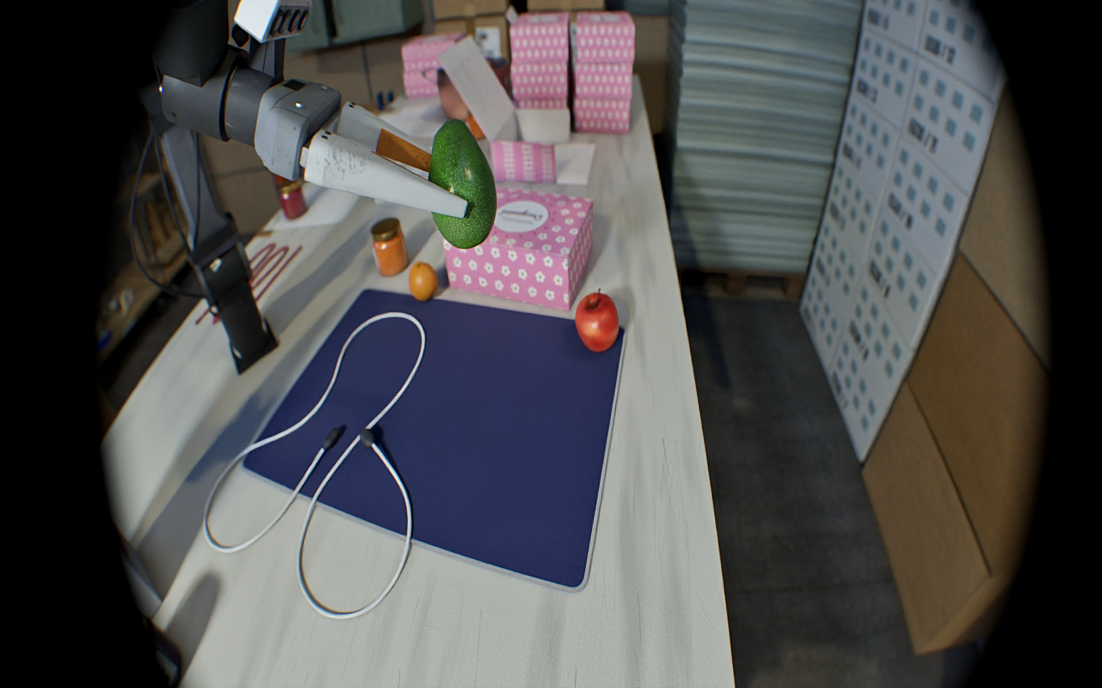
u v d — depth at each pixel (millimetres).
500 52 1802
